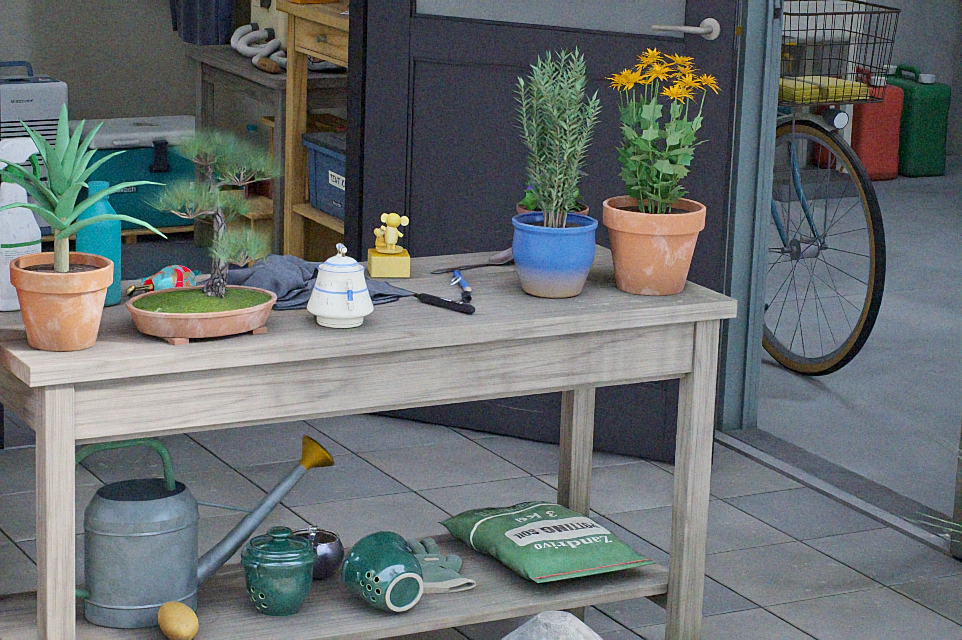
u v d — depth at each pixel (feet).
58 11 26.254
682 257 13.401
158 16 26.795
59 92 24.801
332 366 12.405
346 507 17.461
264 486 17.853
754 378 19.638
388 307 12.967
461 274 13.772
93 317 11.891
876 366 21.758
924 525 17.495
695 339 13.397
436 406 19.438
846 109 30.041
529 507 14.333
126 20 26.634
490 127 18.789
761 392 20.792
